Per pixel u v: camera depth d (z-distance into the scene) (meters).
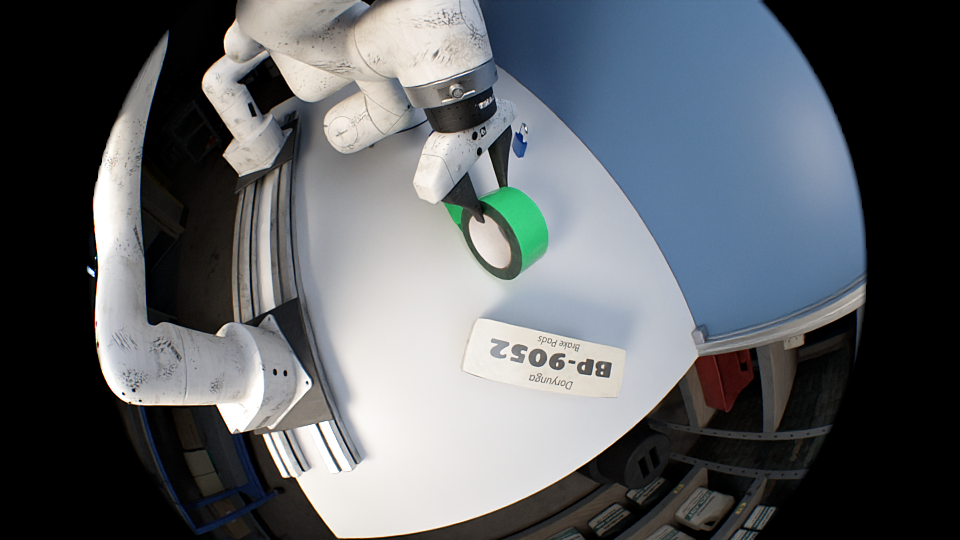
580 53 0.350
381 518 0.207
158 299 0.813
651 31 0.185
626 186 0.439
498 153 0.252
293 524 0.513
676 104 0.240
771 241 0.162
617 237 0.409
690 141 0.252
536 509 0.770
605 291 0.368
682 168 0.293
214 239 1.122
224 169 1.377
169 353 0.063
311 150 0.438
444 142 0.177
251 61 0.187
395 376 0.300
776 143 0.099
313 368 0.249
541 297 0.357
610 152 0.438
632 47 0.241
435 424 0.281
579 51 0.349
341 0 0.052
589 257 0.388
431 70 0.123
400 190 0.406
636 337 0.343
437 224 0.387
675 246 0.370
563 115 0.511
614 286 0.373
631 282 0.378
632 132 0.359
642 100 0.298
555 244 0.391
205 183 1.311
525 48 0.478
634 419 0.292
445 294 0.348
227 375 0.132
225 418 0.138
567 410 0.298
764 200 0.158
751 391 0.763
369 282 0.344
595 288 0.369
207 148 1.342
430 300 0.343
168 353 0.062
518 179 0.434
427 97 0.144
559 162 0.463
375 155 0.435
